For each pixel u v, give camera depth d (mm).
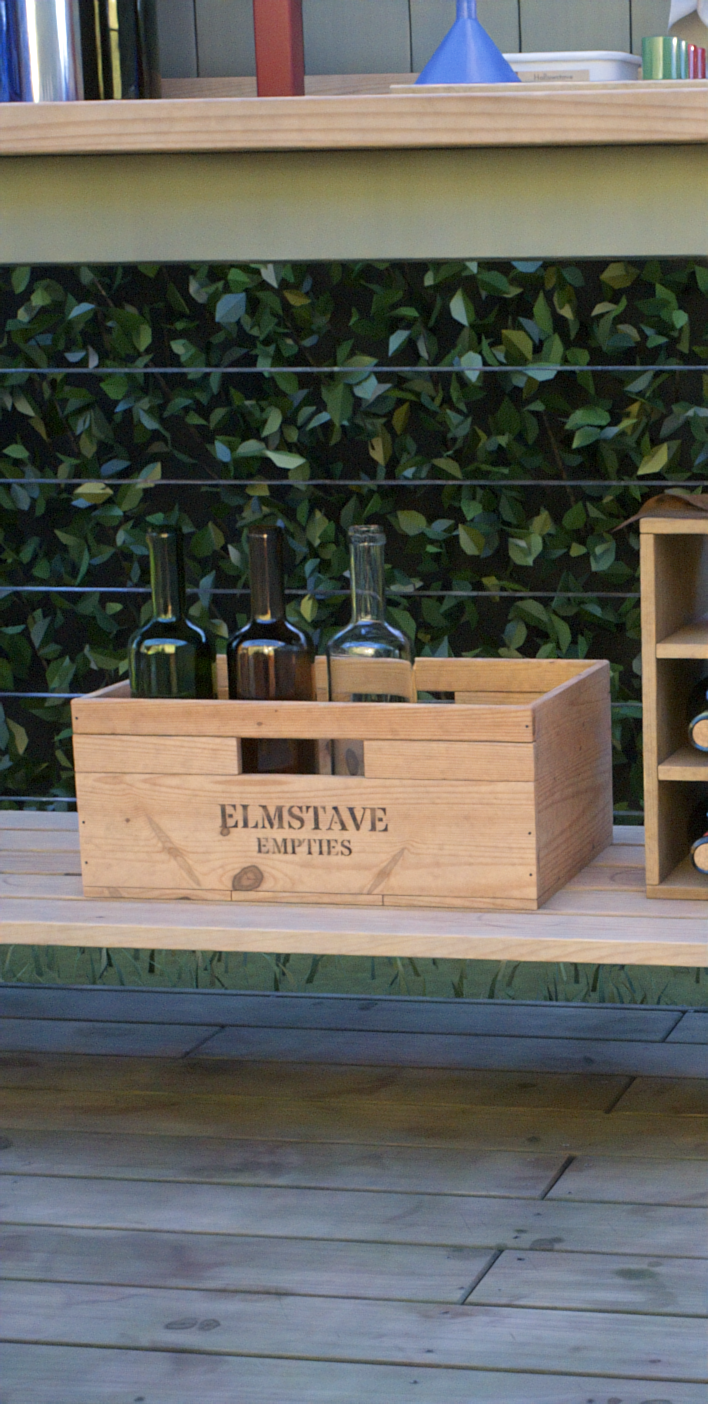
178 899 2468
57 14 2355
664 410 3317
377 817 2416
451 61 2332
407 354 3430
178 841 2453
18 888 2518
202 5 2686
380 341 3432
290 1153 2502
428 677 2675
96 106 2155
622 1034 2882
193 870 2457
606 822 2663
